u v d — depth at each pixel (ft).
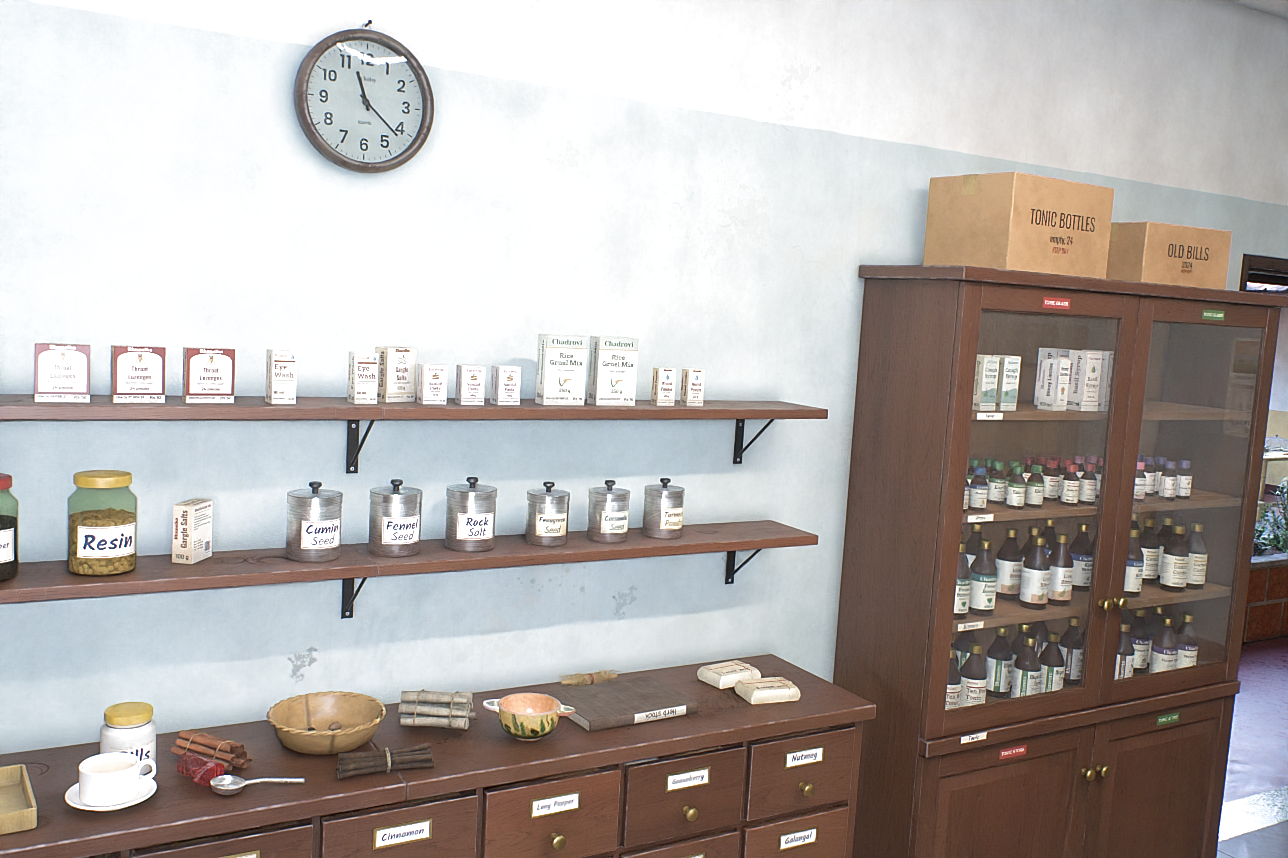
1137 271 10.464
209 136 7.218
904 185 10.153
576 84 8.442
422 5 7.797
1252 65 12.438
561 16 8.317
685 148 8.976
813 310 9.809
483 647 8.615
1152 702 10.883
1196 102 12.038
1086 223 9.834
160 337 7.215
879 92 9.884
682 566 9.443
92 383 7.051
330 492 7.556
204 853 6.435
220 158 7.266
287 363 7.151
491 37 8.070
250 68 7.291
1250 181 12.668
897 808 9.709
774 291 9.577
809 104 9.526
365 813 6.918
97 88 6.871
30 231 6.784
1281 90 12.752
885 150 9.996
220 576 6.941
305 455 7.766
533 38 8.229
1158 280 10.513
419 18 7.797
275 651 7.822
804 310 9.760
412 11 7.768
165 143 7.095
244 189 7.361
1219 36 12.097
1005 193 9.345
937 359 9.293
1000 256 9.393
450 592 8.425
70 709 7.213
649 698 8.464
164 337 7.227
